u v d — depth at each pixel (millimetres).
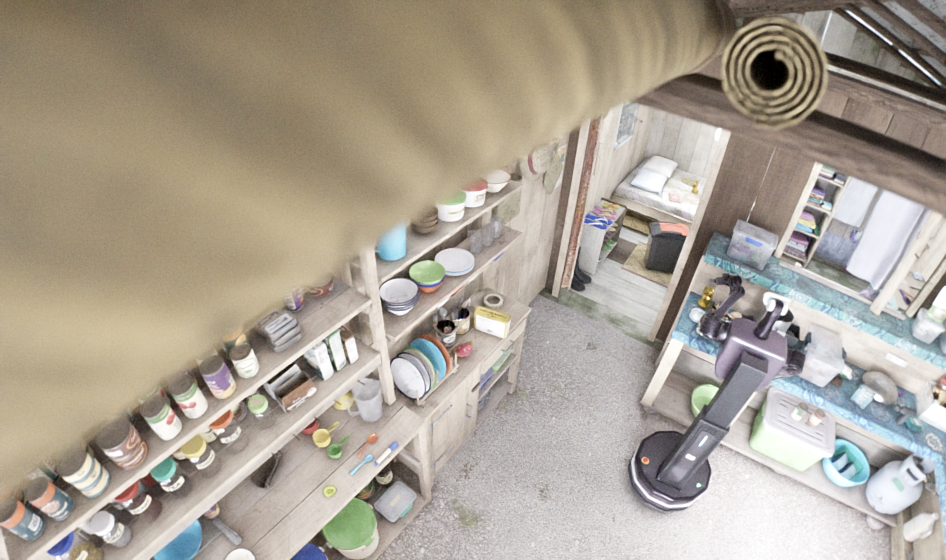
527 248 3362
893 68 3264
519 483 2589
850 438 2492
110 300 54
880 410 1979
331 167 82
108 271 52
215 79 57
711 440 1944
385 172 97
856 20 3241
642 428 2915
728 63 357
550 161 2692
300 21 66
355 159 87
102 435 894
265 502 1532
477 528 2346
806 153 509
